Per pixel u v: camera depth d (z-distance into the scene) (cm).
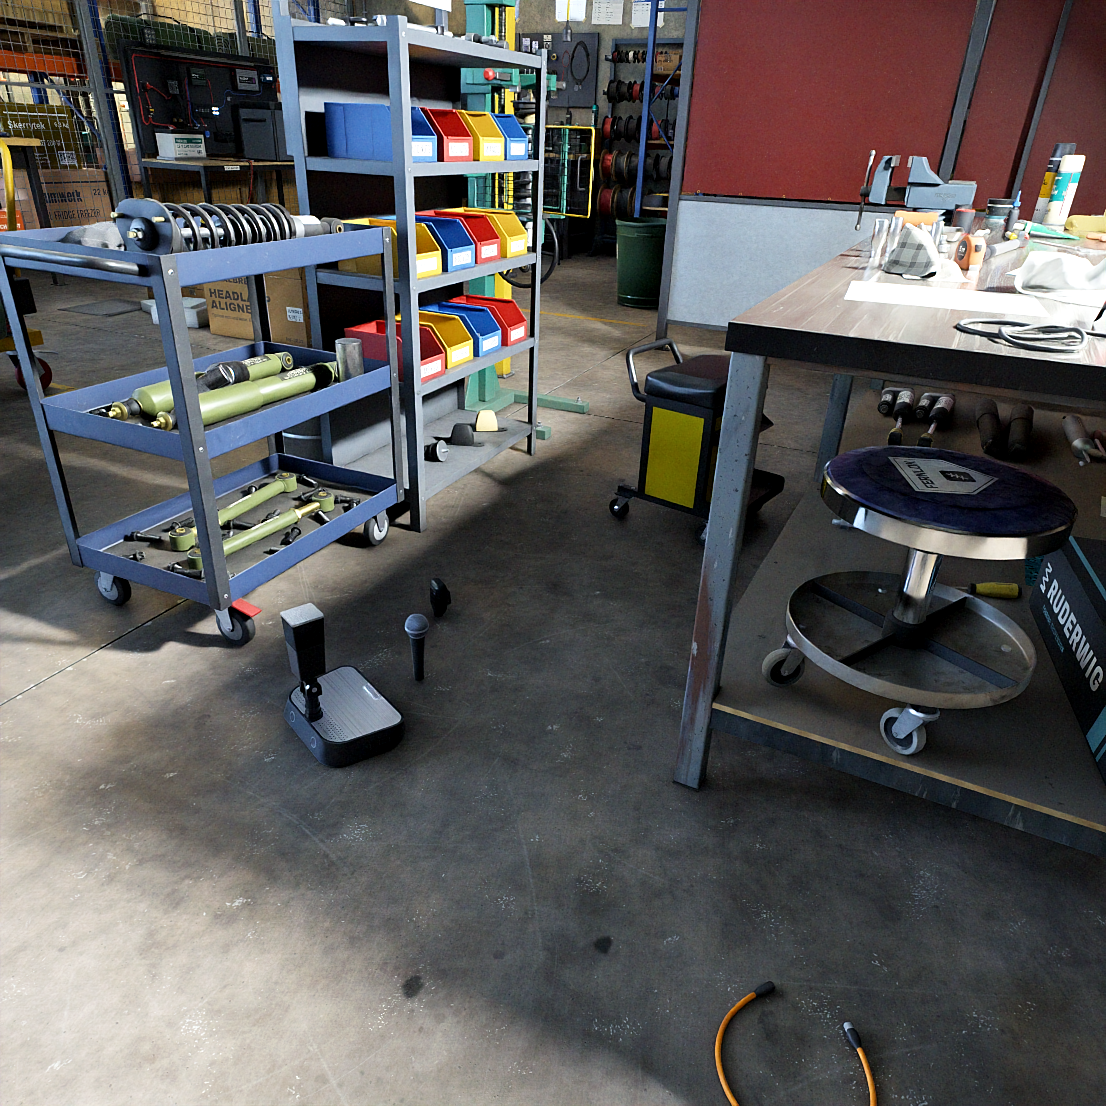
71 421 175.5
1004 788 127.2
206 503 168.8
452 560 232.3
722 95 409.0
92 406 191.1
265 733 163.8
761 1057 109.9
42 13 603.2
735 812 149.1
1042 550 115.8
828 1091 106.4
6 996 114.2
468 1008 114.3
